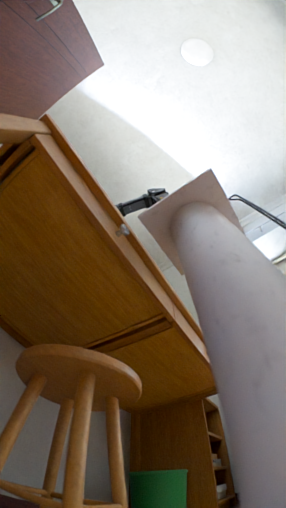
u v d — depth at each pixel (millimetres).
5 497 239
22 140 345
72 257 501
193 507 427
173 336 636
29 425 521
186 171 2326
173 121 2054
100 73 1783
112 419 367
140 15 1394
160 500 364
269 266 233
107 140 2164
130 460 718
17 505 240
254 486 70
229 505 479
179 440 770
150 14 1384
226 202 510
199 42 1511
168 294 655
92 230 467
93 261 506
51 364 353
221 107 1943
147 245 2792
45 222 457
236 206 2511
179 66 1734
